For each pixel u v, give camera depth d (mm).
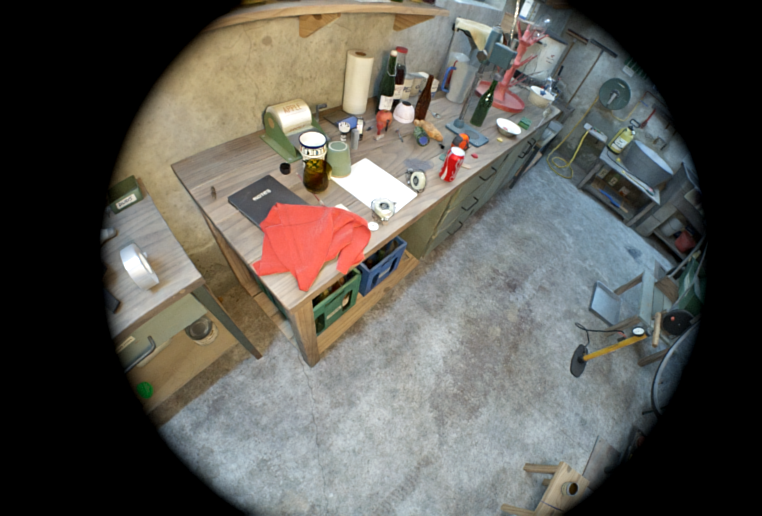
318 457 1078
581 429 1401
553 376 1561
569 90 2950
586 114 2977
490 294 1802
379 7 678
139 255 507
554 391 1506
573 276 2106
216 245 1128
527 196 2589
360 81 1001
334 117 1062
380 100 1088
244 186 755
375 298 1453
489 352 1559
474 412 1344
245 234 668
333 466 1072
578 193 2911
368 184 875
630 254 2512
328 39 876
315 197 794
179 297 560
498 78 997
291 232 669
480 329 1633
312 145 821
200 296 657
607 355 1743
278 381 1215
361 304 1414
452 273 1827
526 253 2119
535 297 1883
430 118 1252
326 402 1216
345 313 1365
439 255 1890
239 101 796
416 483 1103
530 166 2667
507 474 1196
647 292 1726
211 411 1064
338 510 974
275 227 663
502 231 2198
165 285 543
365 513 990
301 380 1244
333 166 823
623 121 2742
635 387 1641
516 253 2090
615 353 1769
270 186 763
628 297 2141
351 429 1176
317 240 660
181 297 565
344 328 1320
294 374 1251
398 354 1429
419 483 1105
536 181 2803
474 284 1818
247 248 647
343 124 940
